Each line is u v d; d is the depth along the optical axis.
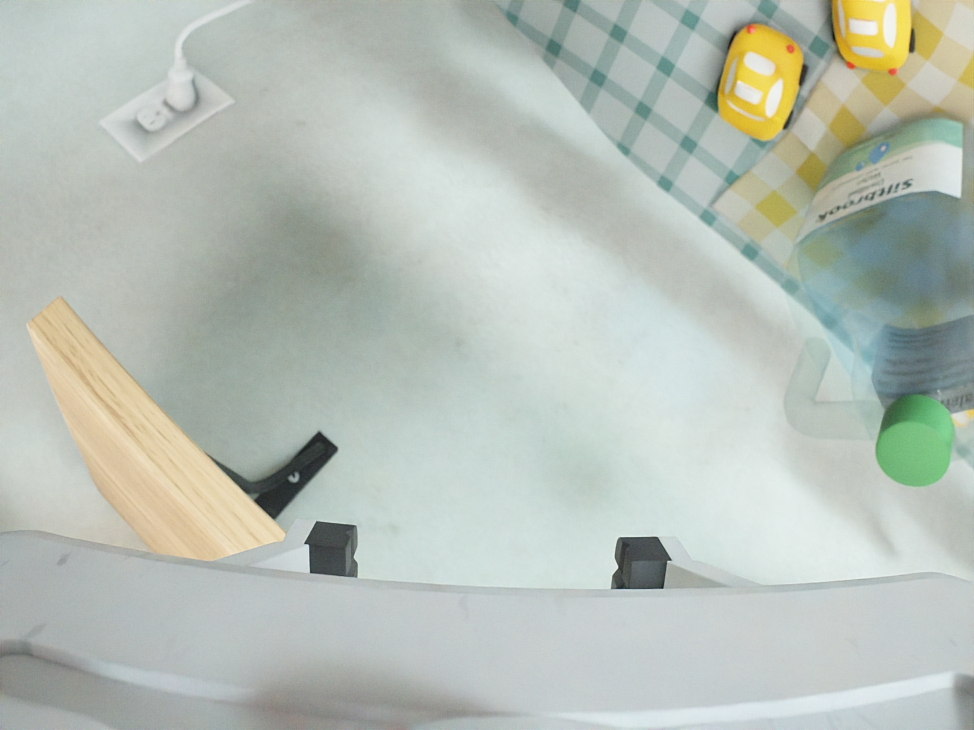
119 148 0.620
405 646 0.097
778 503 0.617
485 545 0.526
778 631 0.101
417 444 0.554
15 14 0.682
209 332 0.552
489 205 0.704
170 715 0.077
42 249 0.543
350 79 0.750
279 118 0.692
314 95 0.722
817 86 0.465
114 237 0.570
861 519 0.635
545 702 0.085
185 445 0.297
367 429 0.548
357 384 0.566
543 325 0.646
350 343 0.583
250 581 0.111
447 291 0.636
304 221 0.633
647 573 0.152
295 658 0.091
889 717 0.079
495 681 0.090
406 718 0.083
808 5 0.433
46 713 0.054
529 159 0.756
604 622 0.106
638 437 0.612
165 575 0.108
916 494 0.674
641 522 0.570
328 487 0.516
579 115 0.823
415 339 0.602
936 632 0.095
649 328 0.679
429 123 0.744
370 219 0.655
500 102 0.795
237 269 0.589
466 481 0.549
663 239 0.750
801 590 0.114
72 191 0.581
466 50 0.832
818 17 0.434
